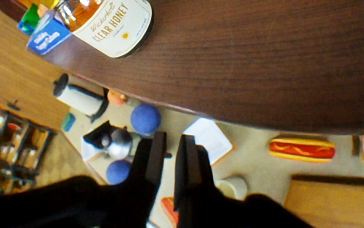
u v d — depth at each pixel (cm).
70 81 69.7
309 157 15.7
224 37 10.7
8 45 158.0
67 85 67.9
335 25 5.2
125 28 15.2
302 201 11.4
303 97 5.2
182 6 15.7
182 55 12.5
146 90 13.0
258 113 6.5
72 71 24.9
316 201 9.4
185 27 14.0
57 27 33.6
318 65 5.3
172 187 33.6
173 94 11.1
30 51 64.4
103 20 14.4
